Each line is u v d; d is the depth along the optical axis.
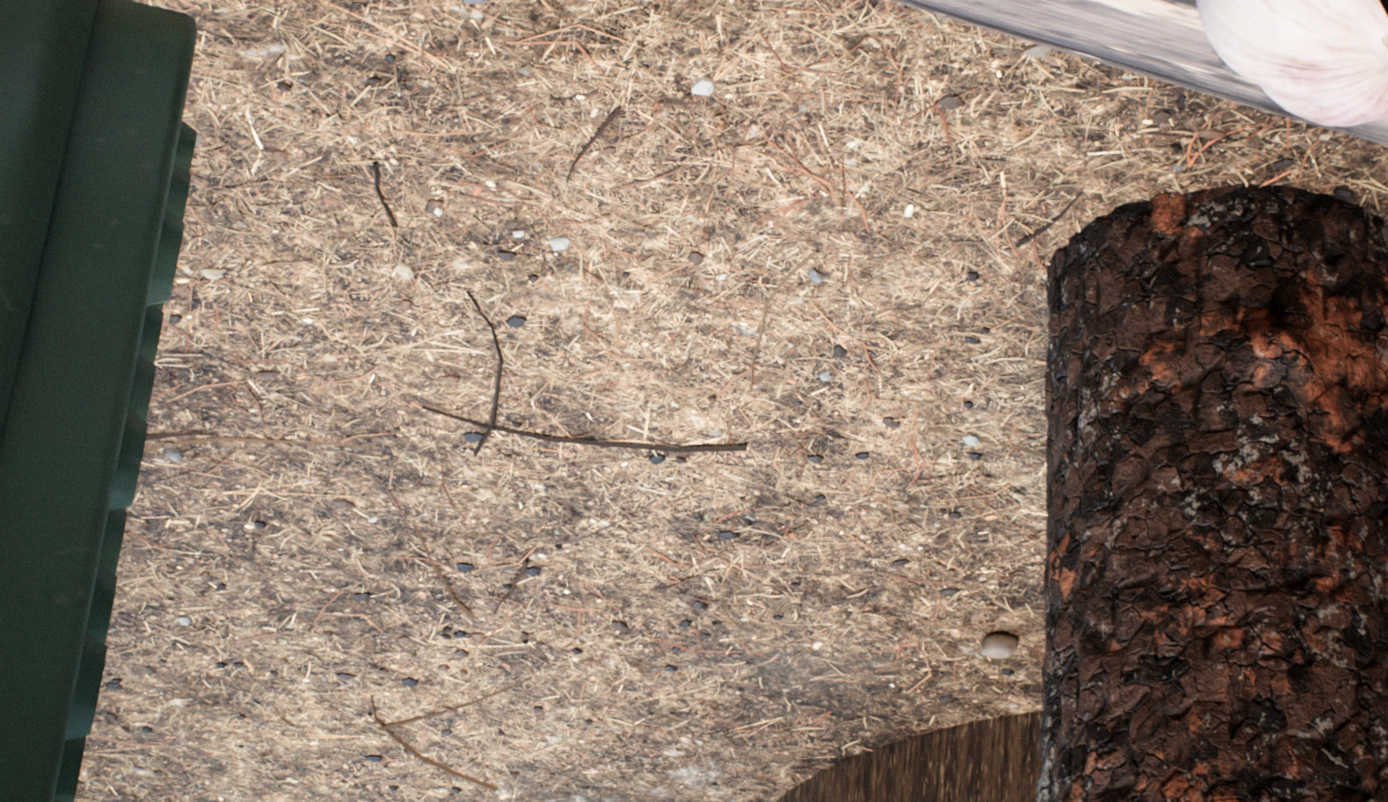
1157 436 1.927
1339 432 1.918
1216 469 1.903
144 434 0.107
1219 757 1.825
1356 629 1.869
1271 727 1.832
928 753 2.638
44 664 0.098
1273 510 1.886
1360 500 1.906
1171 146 1.952
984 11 0.560
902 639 2.511
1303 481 1.898
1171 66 0.569
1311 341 1.933
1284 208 1.973
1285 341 1.914
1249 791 1.818
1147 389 1.943
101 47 0.114
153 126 0.113
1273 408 1.911
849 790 2.686
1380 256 1.988
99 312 0.107
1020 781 2.579
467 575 2.479
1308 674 1.848
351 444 2.326
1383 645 1.877
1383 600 1.892
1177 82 0.574
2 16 0.113
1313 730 1.835
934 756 2.633
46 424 0.104
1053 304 2.045
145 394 0.110
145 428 0.107
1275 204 1.974
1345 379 1.938
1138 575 1.896
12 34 0.113
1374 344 1.960
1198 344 1.941
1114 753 1.857
